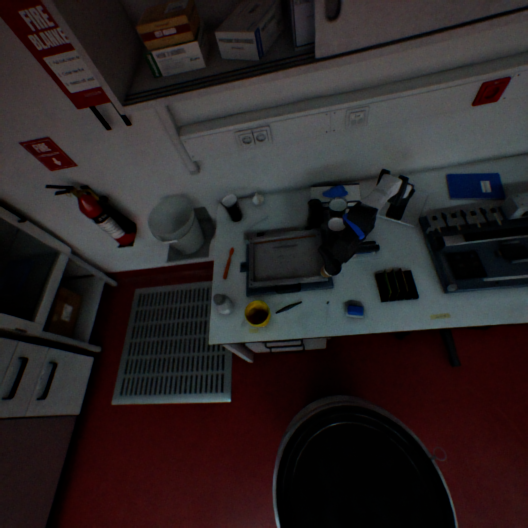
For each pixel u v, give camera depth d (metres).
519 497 1.302
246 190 1.474
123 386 1.924
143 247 1.955
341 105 0.992
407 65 0.947
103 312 2.248
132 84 0.764
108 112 1.073
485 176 1.266
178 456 1.655
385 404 1.569
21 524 1.414
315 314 1.137
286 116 1.027
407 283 1.100
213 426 1.694
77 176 1.358
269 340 1.125
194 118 1.104
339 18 0.567
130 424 1.797
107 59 0.677
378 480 0.702
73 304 2.059
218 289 1.282
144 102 0.706
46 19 0.783
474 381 1.536
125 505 1.595
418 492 0.678
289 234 1.280
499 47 0.912
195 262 2.166
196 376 1.857
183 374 1.877
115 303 2.266
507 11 0.576
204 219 1.681
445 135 1.195
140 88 0.744
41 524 1.507
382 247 1.216
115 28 0.726
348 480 0.714
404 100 0.978
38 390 1.552
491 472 1.357
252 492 1.503
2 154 1.239
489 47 0.910
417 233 1.213
